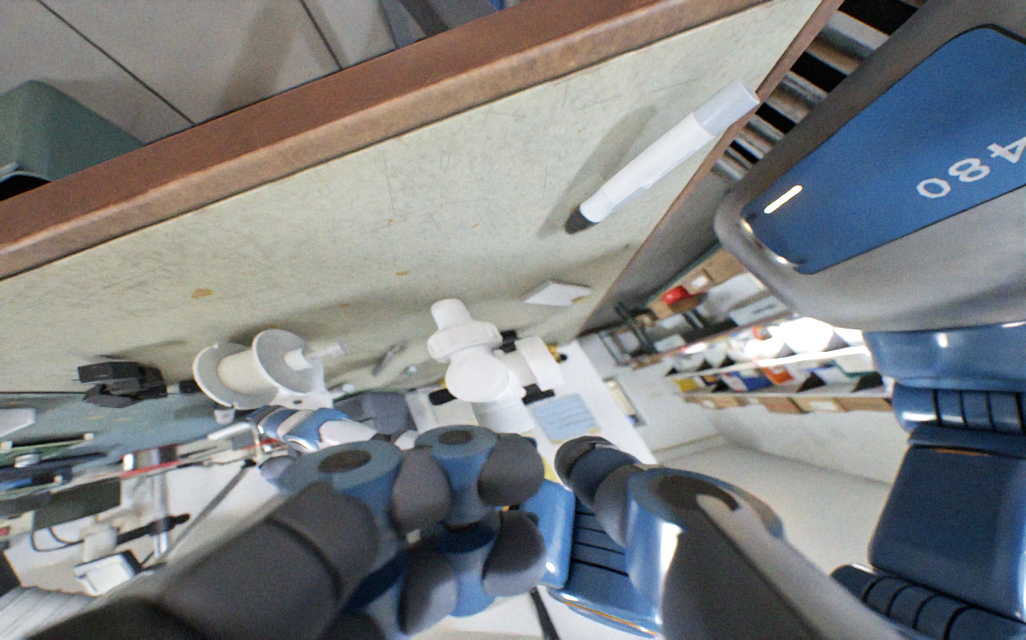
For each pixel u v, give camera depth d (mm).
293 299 182
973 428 310
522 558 66
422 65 93
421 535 69
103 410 266
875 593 232
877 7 230
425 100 93
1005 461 266
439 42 96
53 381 194
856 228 255
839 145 241
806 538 1873
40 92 454
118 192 98
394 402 637
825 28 245
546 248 214
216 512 812
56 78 468
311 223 128
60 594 318
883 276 256
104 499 693
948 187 203
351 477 52
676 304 2847
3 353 152
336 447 65
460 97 95
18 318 132
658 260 2229
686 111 128
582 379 769
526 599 643
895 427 1927
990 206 193
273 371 185
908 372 328
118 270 122
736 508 55
